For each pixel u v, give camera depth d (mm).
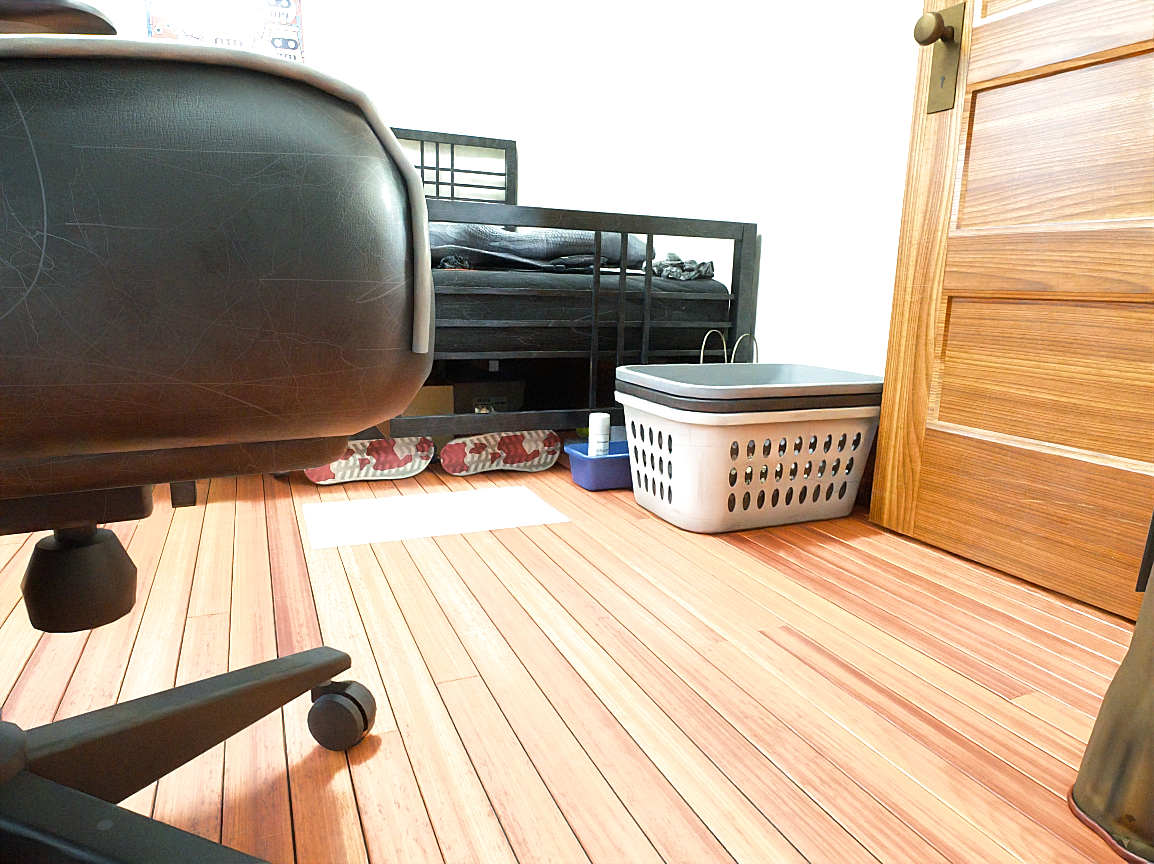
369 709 748
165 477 327
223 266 257
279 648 949
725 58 2074
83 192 234
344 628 1010
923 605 1138
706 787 707
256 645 955
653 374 1671
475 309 1729
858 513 1608
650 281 1855
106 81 240
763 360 1989
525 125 3545
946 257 1325
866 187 1629
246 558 1250
